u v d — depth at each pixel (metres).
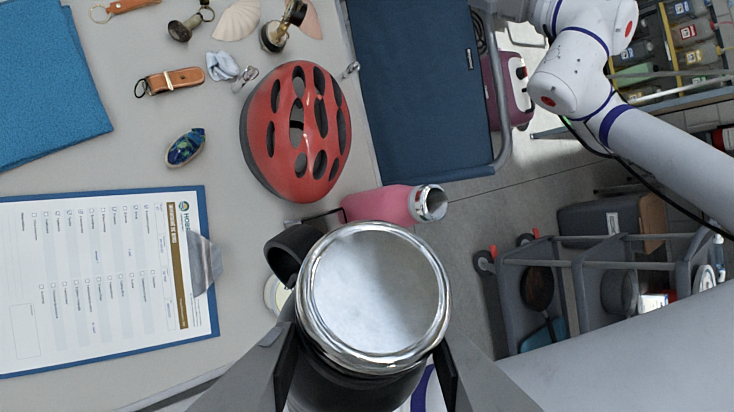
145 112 0.545
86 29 0.505
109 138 0.518
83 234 0.491
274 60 0.657
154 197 0.543
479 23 2.018
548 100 0.687
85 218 0.494
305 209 0.671
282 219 0.648
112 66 0.523
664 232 2.042
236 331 0.597
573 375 0.370
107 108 0.518
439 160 0.915
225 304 0.591
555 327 1.936
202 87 0.590
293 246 0.155
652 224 1.942
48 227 0.469
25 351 0.443
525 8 0.740
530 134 2.204
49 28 0.469
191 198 0.570
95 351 0.489
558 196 2.331
